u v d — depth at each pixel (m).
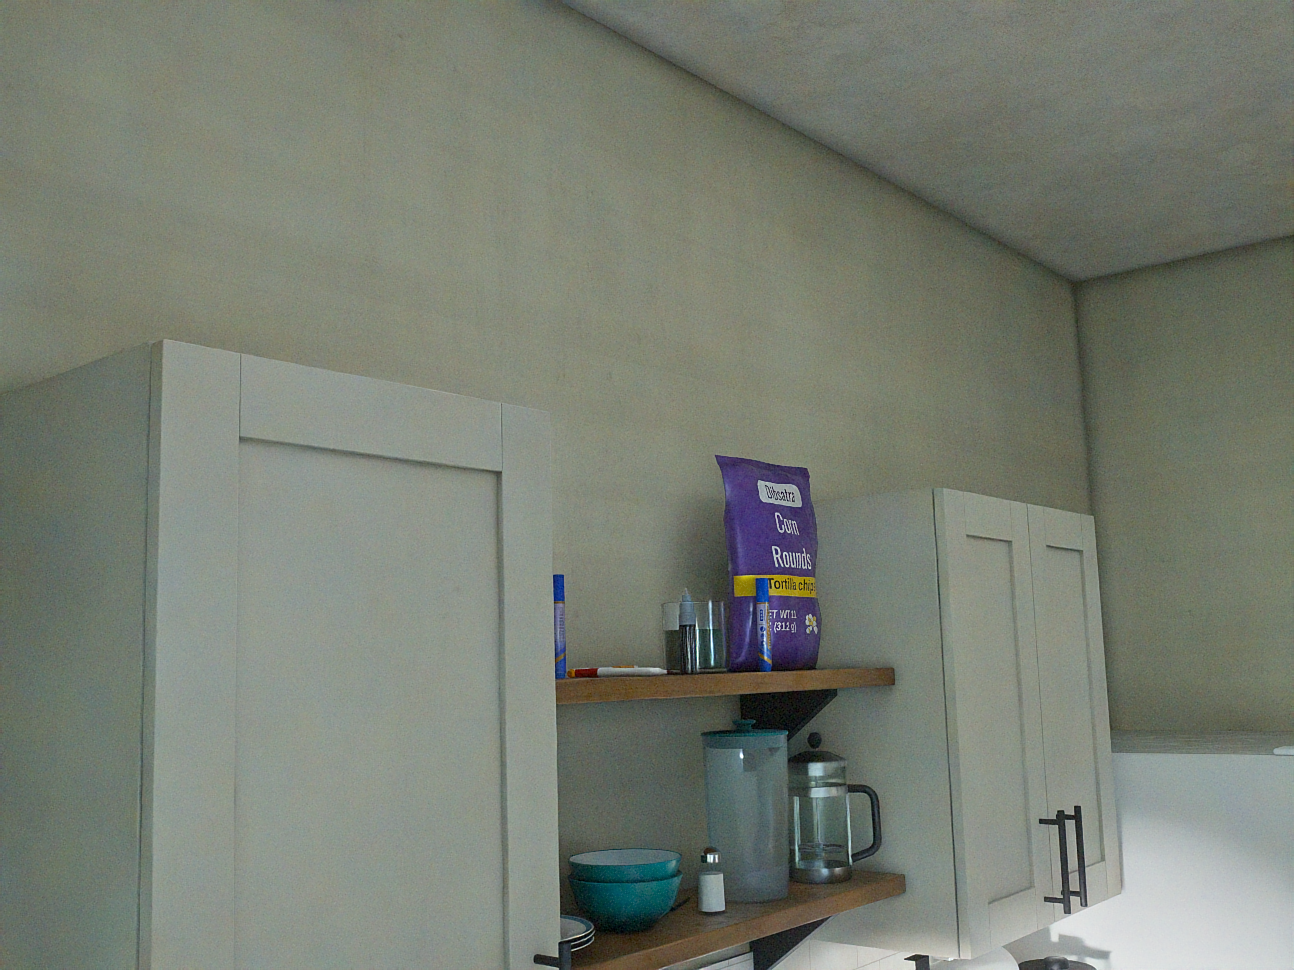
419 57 1.683
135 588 0.991
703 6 1.942
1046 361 3.226
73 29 1.311
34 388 1.138
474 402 1.249
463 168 1.723
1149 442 3.273
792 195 2.368
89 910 0.996
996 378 2.979
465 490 1.238
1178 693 3.173
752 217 2.256
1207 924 2.320
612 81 1.993
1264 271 3.125
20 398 1.156
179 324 1.369
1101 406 3.363
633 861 1.718
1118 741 2.770
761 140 2.307
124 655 0.993
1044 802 2.162
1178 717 3.168
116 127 1.337
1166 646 3.202
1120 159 2.588
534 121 1.843
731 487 1.925
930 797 1.966
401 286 1.616
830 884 1.906
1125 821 2.432
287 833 1.044
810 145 2.440
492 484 1.266
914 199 2.755
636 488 1.928
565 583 1.786
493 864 1.212
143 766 0.964
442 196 1.687
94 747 1.012
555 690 1.432
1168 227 3.011
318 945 1.055
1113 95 2.288
